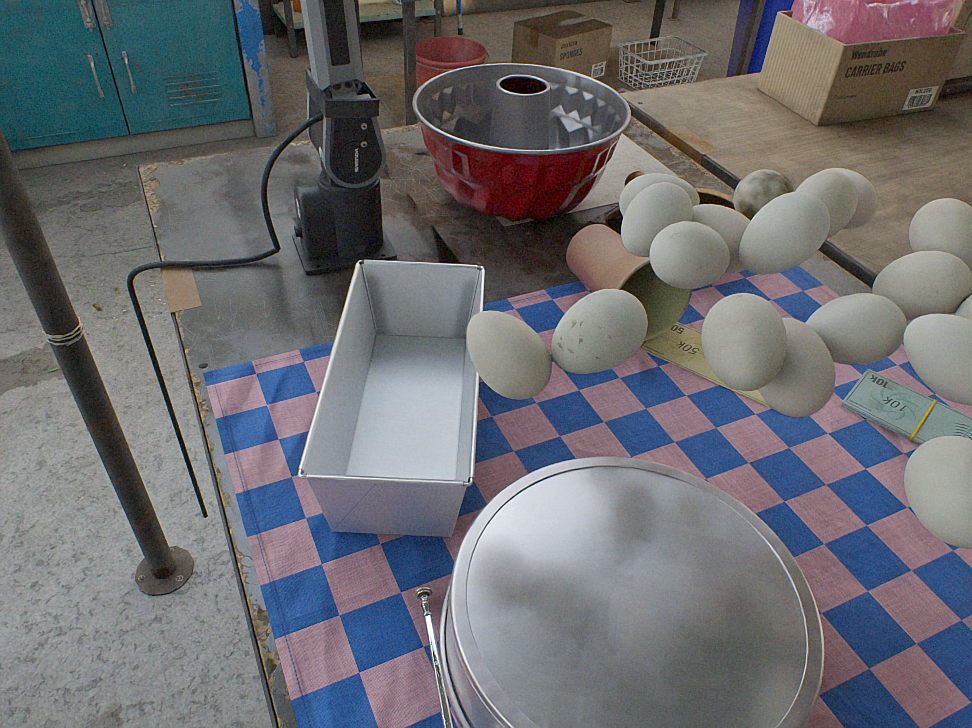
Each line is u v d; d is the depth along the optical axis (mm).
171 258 813
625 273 690
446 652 485
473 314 687
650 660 436
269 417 641
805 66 1142
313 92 720
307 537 552
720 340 420
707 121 1143
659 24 3319
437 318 718
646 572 481
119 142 2852
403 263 687
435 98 922
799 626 457
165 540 1489
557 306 776
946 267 484
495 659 433
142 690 1362
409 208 913
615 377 697
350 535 555
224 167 971
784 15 1161
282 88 3430
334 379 583
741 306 424
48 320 1090
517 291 794
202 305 754
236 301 761
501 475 604
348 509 530
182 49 2726
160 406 1896
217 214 884
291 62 3672
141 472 1736
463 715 454
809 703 420
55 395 1910
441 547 550
